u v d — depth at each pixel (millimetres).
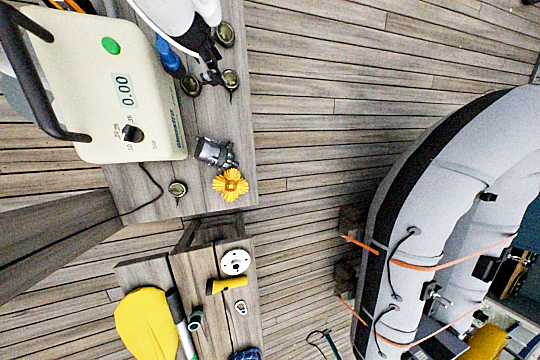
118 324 401
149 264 418
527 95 626
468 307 1275
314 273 1593
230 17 362
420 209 768
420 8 1163
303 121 1119
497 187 1000
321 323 1875
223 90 396
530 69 1790
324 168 1284
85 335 1054
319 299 1735
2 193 750
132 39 221
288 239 1371
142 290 413
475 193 687
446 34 1298
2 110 682
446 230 757
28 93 170
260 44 911
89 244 315
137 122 247
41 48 198
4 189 749
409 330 972
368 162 1414
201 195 450
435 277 1406
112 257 985
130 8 310
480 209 1098
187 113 386
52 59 203
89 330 1053
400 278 895
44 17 192
